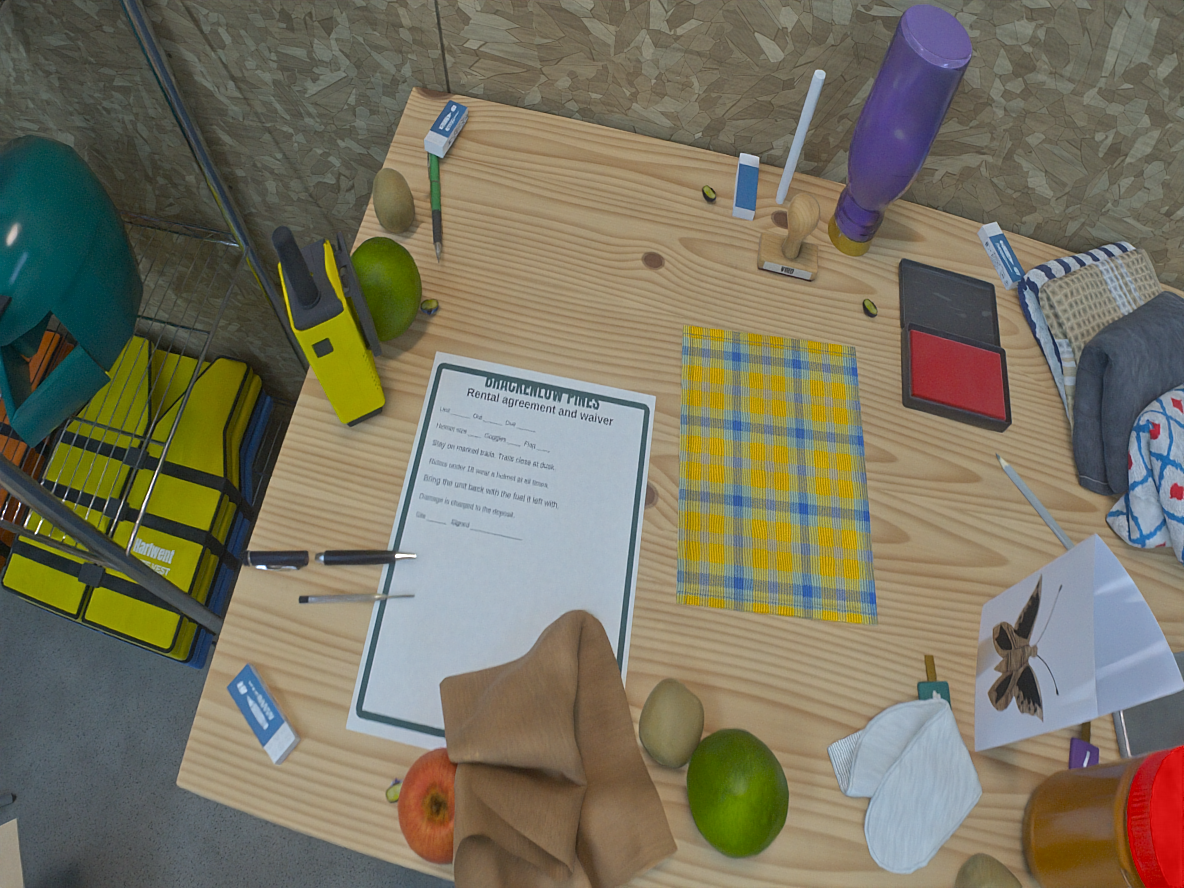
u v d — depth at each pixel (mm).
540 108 749
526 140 721
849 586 558
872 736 515
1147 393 585
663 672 528
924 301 672
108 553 792
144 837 1244
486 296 646
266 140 868
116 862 1221
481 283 651
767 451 599
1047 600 465
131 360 1310
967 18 565
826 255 689
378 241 576
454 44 704
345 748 494
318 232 1003
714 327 648
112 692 1340
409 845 437
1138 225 678
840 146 704
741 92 681
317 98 796
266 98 810
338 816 476
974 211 726
